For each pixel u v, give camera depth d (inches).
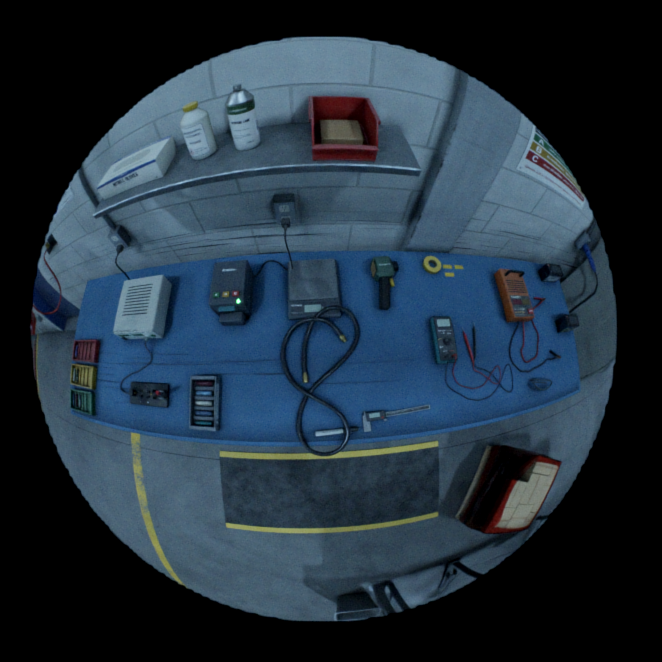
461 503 59.72
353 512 60.06
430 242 42.10
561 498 50.79
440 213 35.11
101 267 43.02
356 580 51.62
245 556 54.19
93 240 34.40
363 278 41.98
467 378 36.90
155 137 20.53
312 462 64.72
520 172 25.99
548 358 37.43
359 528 58.35
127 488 58.10
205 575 48.92
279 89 18.58
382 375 37.10
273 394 36.11
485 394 36.04
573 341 38.88
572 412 66.37
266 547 55.85
